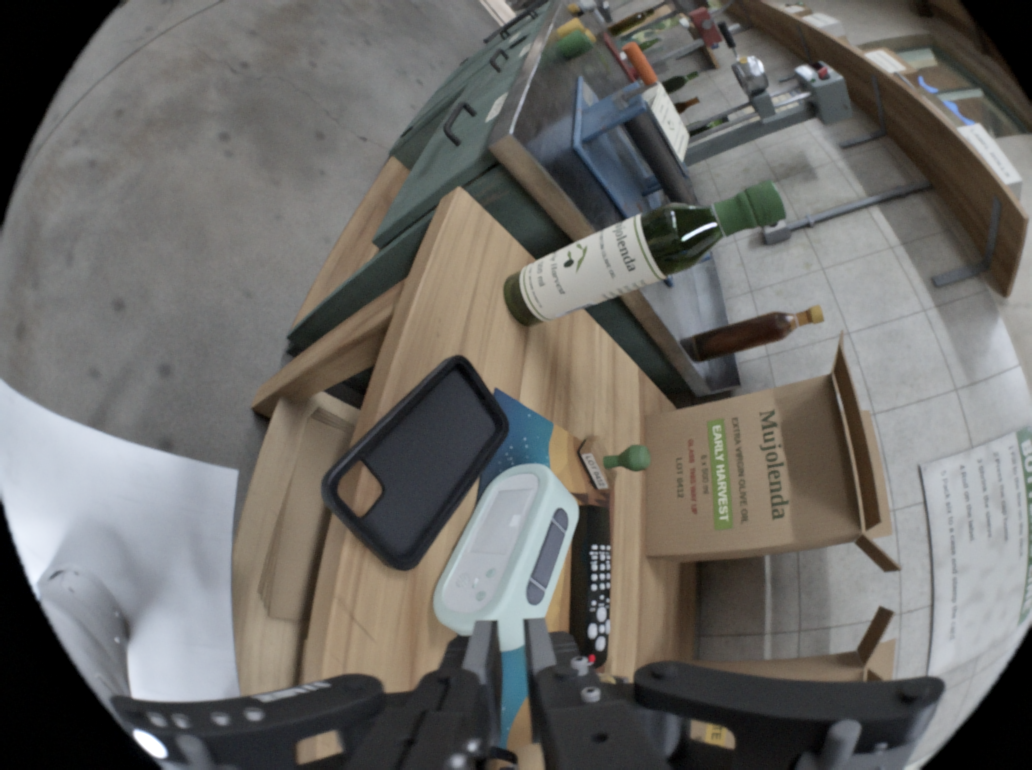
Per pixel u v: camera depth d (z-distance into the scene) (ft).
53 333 1.322
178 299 2.308
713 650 1.995
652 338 2.303
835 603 1.692
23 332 1.021
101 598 0.403
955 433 1.606
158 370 2.096
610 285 1.159
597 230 1.695
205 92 2.506
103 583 0.487
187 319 2.356
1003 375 1.437
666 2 6.098
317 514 2.192
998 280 1.574
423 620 0.774
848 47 2.425
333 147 3.850
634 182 2.449
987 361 1.564
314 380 2.040
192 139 2.435
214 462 2.323
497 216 1.729
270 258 3.066
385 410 0.867
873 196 2.579
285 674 1.688
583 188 1.710
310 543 2.091
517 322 1.373
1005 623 0.688
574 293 1.211
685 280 3.039
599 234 1.155
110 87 1.471
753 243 3.297
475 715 0.172
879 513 1.005
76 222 1.482
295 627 1.887
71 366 1.459
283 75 3.331
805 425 1.538
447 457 0.956
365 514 0.744
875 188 2.639
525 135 1.380
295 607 1.859
